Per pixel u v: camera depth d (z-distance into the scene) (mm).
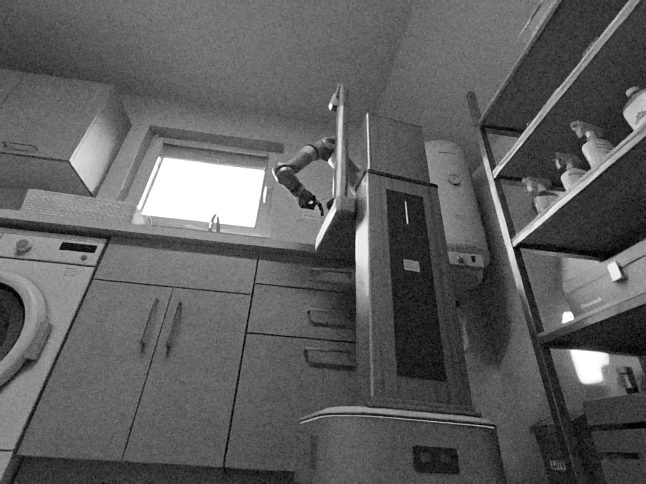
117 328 1224
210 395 1151
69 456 1021
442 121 2361
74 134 1979
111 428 1069
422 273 940
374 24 2148
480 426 750
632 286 903
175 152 2525
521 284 1205
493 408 1806
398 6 2056
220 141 2640
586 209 1106
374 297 868
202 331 1255
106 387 1125
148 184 2354
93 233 1410
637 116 981
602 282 987
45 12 2196
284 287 1384
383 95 2564
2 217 1345
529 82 1446
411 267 941
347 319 1348
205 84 2568
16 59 2481
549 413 1526
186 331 1248
